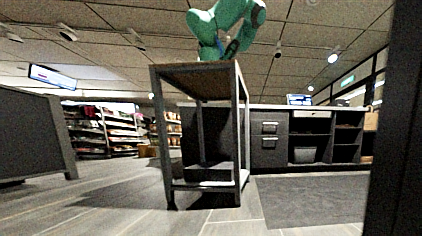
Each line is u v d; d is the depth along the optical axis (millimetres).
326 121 1253
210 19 559
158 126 547
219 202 625
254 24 658
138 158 2378
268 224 455
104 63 2259
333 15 1442
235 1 548
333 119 1152
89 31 1609
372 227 74
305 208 561
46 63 2284
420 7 52
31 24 1516
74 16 1440
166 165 575
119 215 517
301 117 1097
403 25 58
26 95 783
